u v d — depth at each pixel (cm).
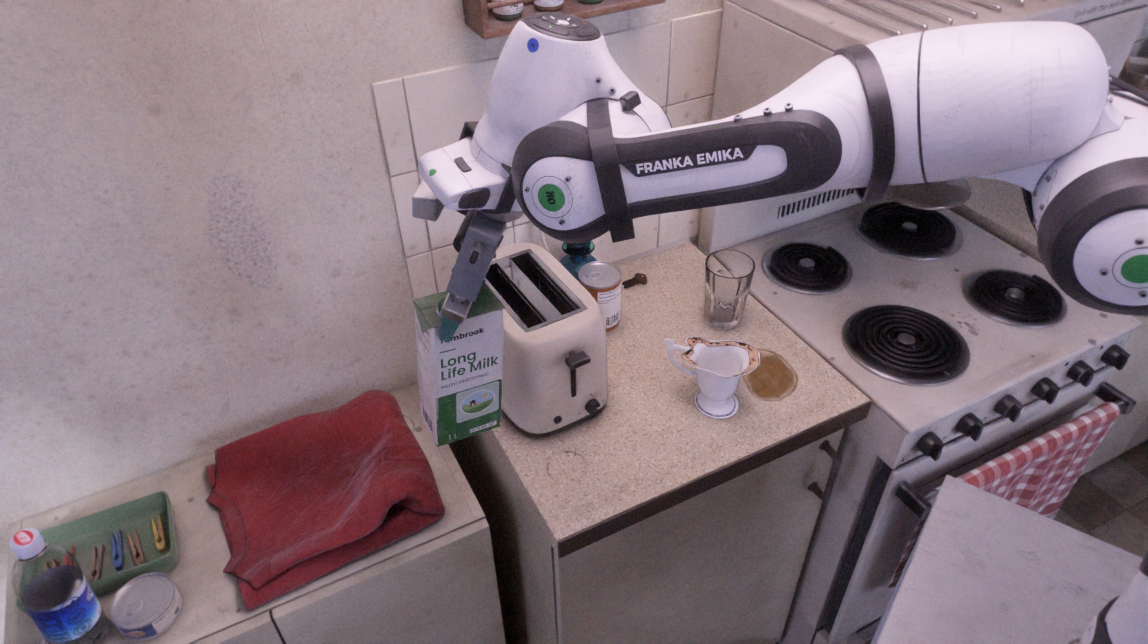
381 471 125.7
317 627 119.6
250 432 139.6
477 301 90.7
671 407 126.2
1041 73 51.6
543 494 113.6
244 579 115.6
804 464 134.8
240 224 116.6
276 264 123.0
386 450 130.0
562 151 60.9
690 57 136.1
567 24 68.2
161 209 110.1
